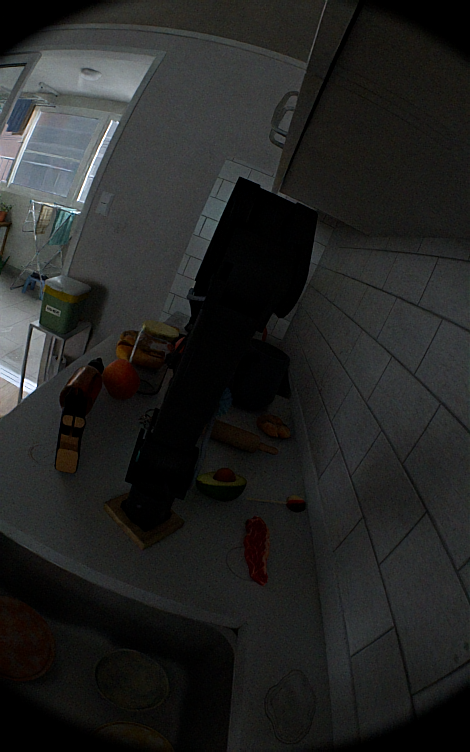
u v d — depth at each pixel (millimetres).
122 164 1483
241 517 571
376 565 383
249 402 938
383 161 358
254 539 518
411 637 251
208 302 296
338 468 626
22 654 311
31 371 2148
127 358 885
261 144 1428
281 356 952
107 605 388
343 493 565
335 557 486
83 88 2511
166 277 1673
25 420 538
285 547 540
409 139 263
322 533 554
